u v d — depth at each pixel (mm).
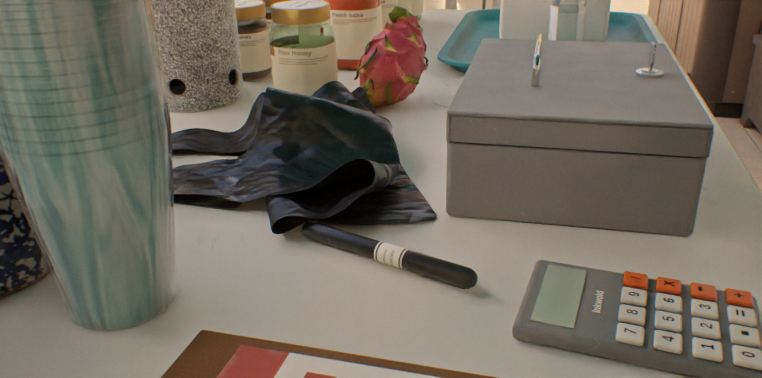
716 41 2810
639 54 625
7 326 403
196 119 753
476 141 489
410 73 755
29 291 438
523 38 1043
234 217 529
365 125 595
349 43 909
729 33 2772
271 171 567
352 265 458
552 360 363
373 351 374
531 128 475
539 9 1018
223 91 786
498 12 1223
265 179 556
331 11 899
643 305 386
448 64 952
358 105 686
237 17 858
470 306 411
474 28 1153
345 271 451
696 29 2938
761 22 2736
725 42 2791
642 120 457
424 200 544
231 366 359
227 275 450
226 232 506
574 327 371
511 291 425
